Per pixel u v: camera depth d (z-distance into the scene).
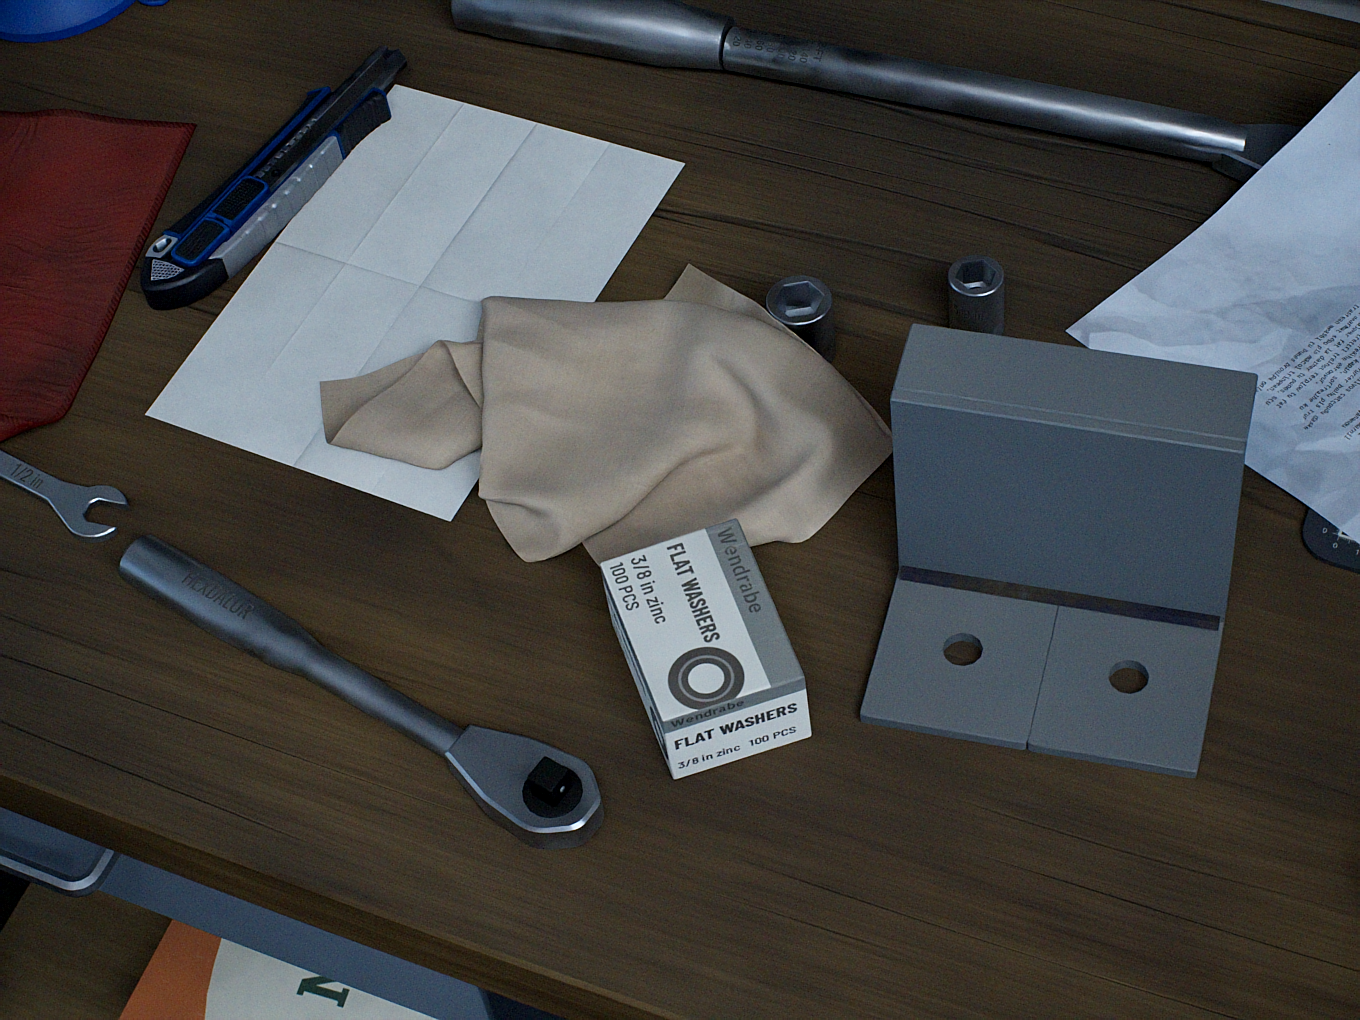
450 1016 1.185
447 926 1.016
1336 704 1.039
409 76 1.325
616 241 1.236
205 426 1.189
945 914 0.998
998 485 1.030
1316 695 1.043
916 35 1.308
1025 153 1.249
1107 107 1.227
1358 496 1.098
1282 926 0.979
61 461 1.185
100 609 1.130
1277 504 1.104
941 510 1.053
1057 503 1.029
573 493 1.118
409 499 1.150
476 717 1.076
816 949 0.994
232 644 1.099
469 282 1.229
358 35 1.349
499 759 1.040
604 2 1.294
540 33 1.308
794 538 1.113
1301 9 1.296
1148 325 1.172
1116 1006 0.966
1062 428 0.991
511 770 1.036
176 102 1.331
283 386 1.199
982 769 1.037
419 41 1.341
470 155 1.283
